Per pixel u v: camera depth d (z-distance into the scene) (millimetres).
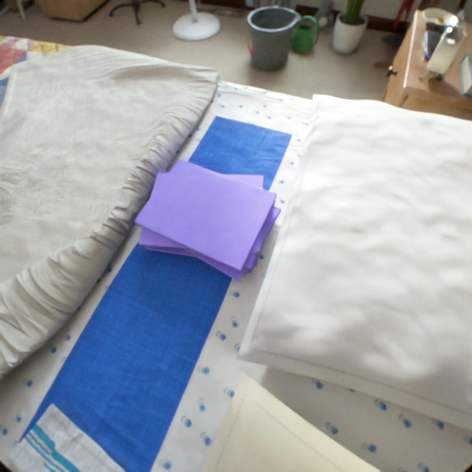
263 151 625
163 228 474
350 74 1656
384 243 375
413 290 345
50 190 585
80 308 482
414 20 828
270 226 495
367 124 491
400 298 343
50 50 858
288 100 695
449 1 1565
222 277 494
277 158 614
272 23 1659
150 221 482
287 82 1649
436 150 449
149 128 643
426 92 671
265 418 320
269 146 631
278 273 399
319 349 341
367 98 1550
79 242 458
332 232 394
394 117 503
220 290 483
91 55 800
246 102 704
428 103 700
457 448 362
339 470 289
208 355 437
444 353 318
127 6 2219
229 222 472
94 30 2068
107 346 449
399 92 726
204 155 629
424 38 774
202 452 379
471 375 313
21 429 401
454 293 340
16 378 434
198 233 466
